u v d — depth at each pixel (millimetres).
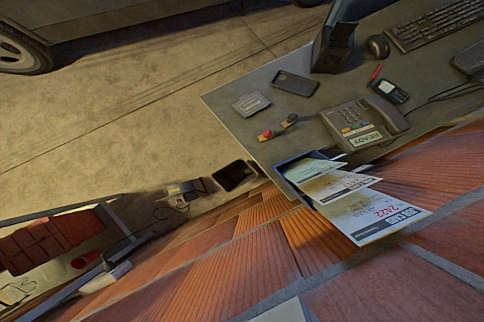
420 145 470
